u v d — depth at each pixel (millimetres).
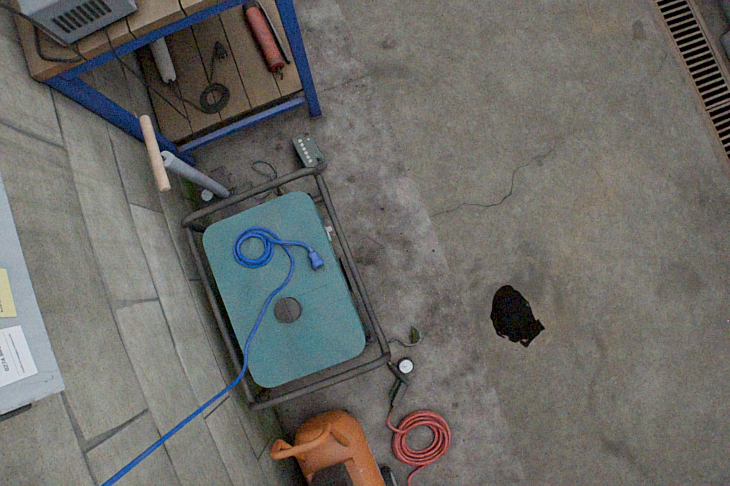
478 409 1545
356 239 1584
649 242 1581
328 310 1141
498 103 1614
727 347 1554
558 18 1640
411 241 1584
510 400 1543
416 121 1609
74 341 645
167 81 1396
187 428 889
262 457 1228
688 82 1627
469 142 1604
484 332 1559
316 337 1137
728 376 1546
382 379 1552
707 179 1598
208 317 1278
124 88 1229
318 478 1130
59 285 658
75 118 886
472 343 1561
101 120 1012
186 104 1413
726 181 1602
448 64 1624
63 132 822
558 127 1609
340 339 1136
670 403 1540
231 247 1151
